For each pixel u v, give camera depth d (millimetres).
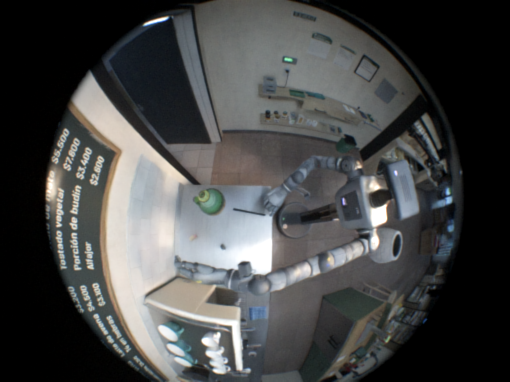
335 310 1039
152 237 508
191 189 858
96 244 168
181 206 827
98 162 184
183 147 1939
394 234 1101
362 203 413
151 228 508
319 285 1523
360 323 593
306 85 1060
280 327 1334
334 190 1868
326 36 343
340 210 568
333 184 1891
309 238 1687
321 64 723
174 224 739
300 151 1996
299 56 695
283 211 1538
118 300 177
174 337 237
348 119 1202
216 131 1716
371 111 1091
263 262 770
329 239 1690
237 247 786
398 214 220
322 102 1096
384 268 1549
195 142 1909
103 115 145
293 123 1562
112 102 154
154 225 535
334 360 441
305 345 1187
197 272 287
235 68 900
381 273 1526
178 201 783
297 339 1247
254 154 1941
